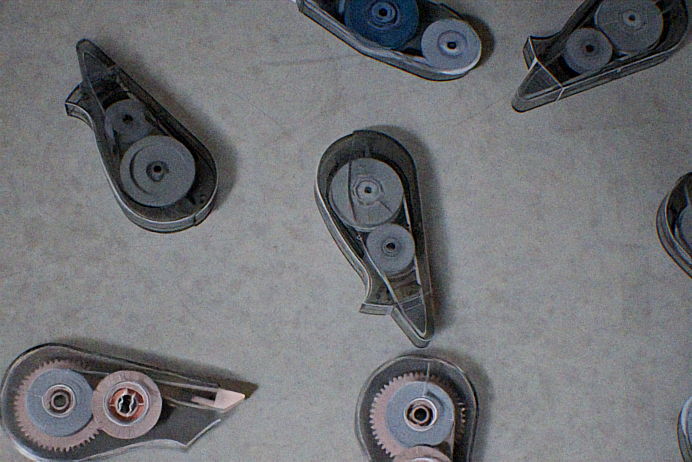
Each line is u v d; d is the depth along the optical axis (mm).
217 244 598
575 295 593
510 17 624
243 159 607
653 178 606
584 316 591
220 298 592
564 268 596
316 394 583
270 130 610
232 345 588
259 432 579
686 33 623
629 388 583
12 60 618
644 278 595
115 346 588
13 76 617
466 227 600
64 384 571
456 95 614
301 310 591
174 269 595
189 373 585
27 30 622
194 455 577
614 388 583
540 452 577
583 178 605
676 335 589
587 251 598
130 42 620
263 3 625
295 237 599
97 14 624
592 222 601
